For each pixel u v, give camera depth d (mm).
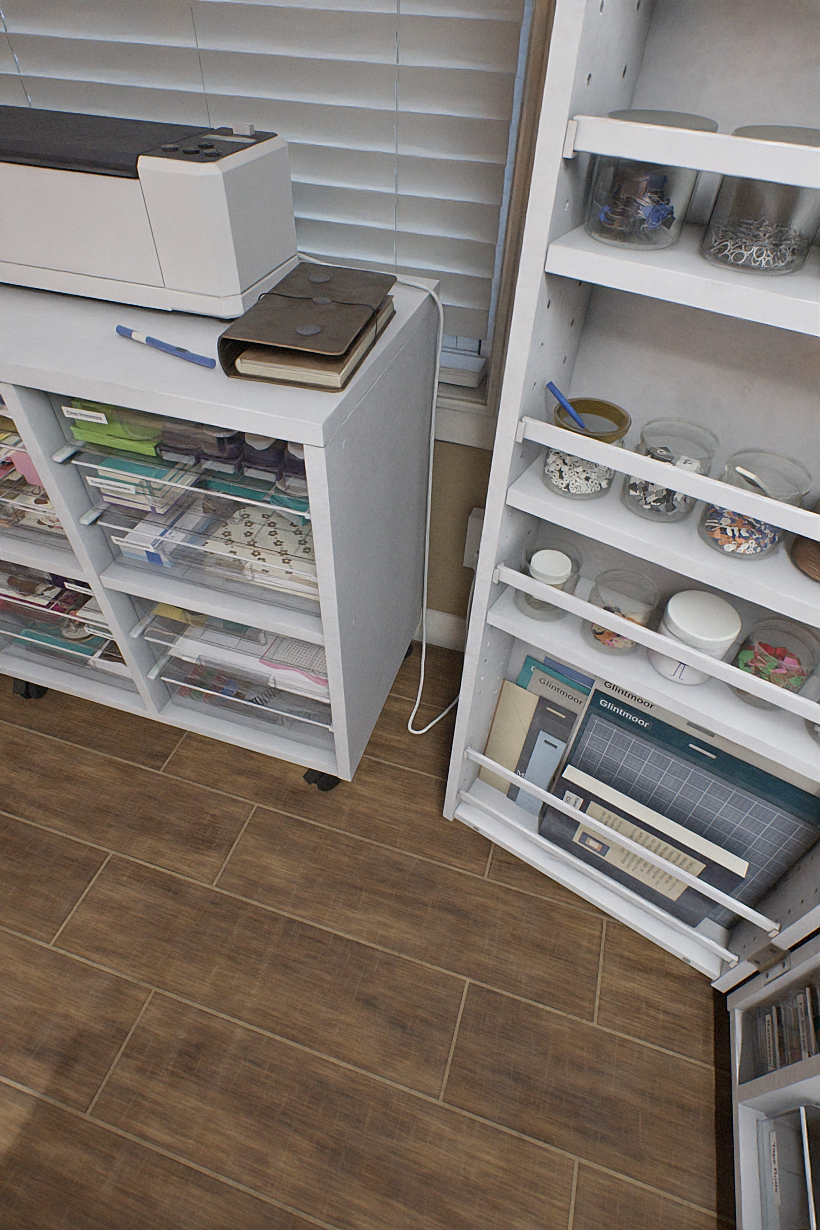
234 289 697
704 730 763
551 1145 815
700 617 592
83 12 831
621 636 640
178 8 794
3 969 934
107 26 836
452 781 954
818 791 721
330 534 681
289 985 930
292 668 1010
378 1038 888
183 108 872
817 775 567
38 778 1146
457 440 1024
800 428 511
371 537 829
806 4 377
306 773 1097
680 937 896
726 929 905
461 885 1036
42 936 966
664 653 584
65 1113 822
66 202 676
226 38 806
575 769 874
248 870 1043
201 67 833
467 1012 913
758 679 547
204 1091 842
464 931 988
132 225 671
